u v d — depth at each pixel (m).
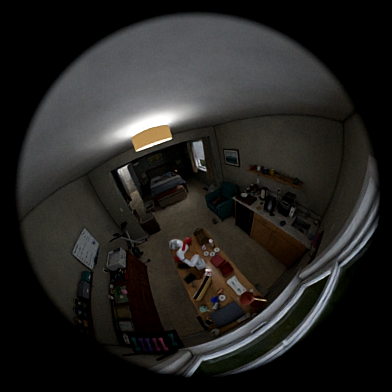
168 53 0.082
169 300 1.244
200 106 0.648
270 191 1.785
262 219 1.533
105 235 1.575
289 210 1.282
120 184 5.076
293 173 1.194
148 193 5.668
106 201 1.963
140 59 0.073
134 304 0.732
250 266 1.548
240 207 2.076
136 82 0.164
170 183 4.453
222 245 2.165
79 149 0.354
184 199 4.305
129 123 0.516
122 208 2.227
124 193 5.115
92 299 0.365
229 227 2.561
